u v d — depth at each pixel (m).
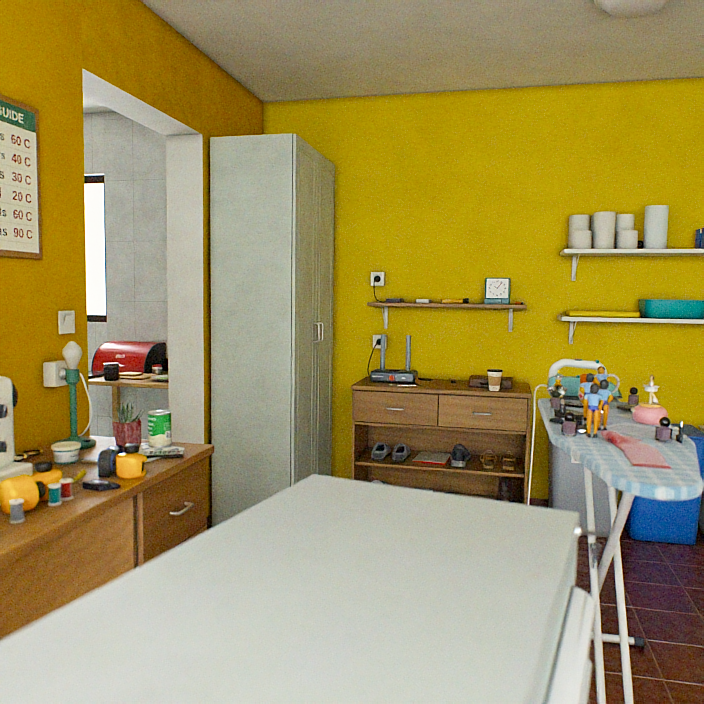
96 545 1.720
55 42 2.103
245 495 3.324
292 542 0.908
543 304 3.650
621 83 3.463
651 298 3.516
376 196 3.821
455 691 0.568
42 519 1.374
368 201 3.834
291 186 3.132
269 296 3.205
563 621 0.874
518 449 3.729
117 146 4.187
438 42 2.968
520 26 2.778
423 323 3.817
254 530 0.952
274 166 3.144
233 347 3.272
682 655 2.234
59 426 2.190
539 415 3.705
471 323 3.752
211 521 3.386
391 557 0.860
